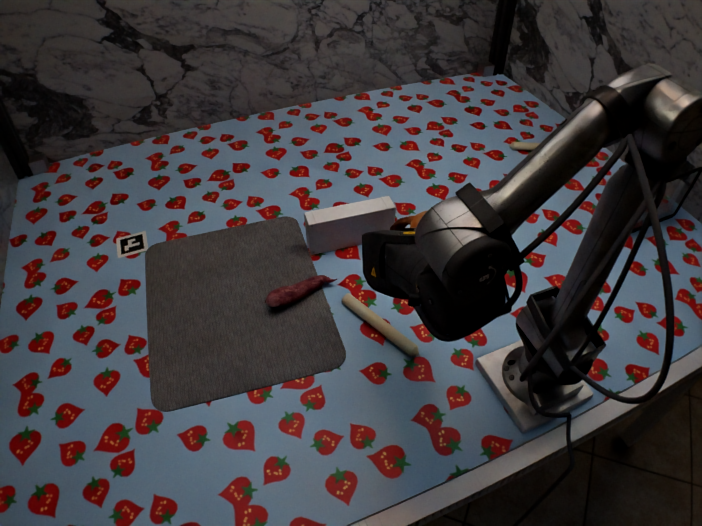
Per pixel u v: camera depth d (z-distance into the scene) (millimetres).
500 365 747
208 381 744
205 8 1087
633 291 873
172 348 786
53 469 638
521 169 396
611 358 771
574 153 377
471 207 407
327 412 712
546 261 929
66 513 596
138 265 923
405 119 1306
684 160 413
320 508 614
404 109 1346
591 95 379
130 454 660
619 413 703
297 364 767
